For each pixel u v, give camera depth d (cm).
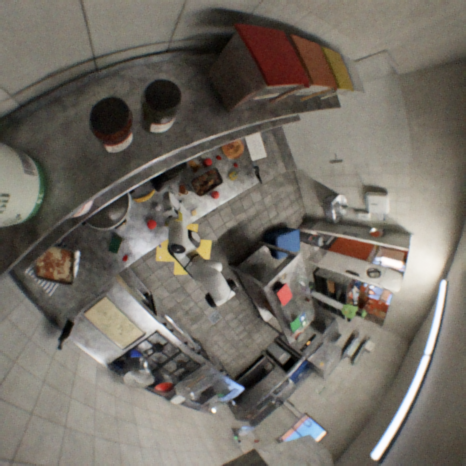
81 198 30.3
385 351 265.0
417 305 208.2
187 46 30.7
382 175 180.2
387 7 17.5
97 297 98.2
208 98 41.2
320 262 353.8
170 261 215.6
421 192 143.4
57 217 27.6
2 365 27.9
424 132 105.4
